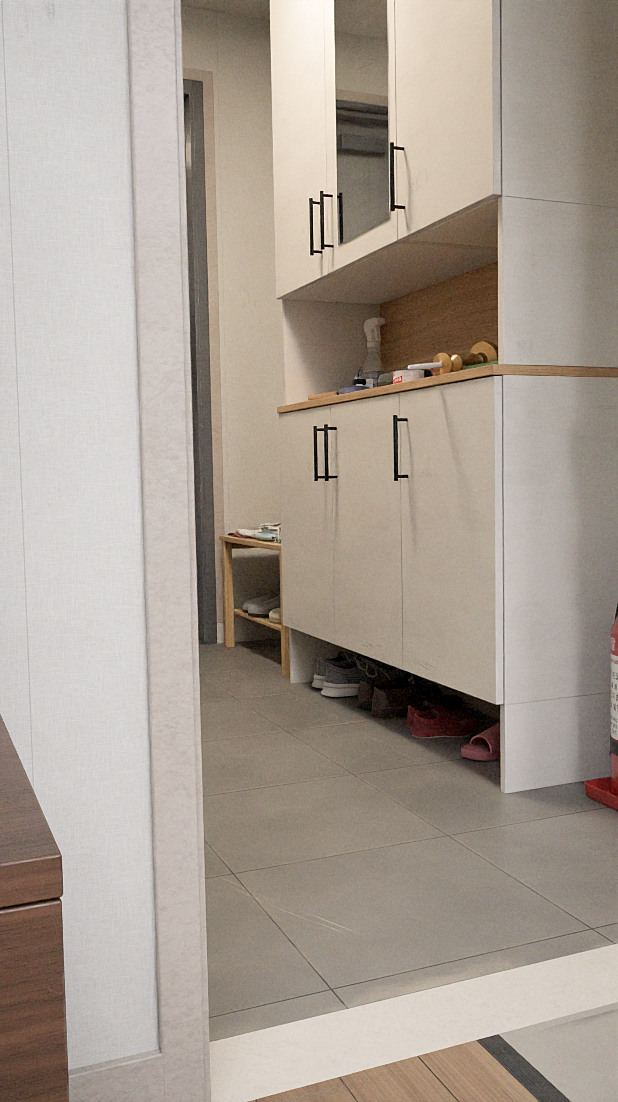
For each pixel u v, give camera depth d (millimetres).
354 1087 1052
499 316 1939
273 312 3850
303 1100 1032
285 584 3040
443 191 2074
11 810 593
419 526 2236
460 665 2097
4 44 881
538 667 2008
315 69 2655
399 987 1254
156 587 950
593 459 2029
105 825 958
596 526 2042
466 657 2073
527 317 1949
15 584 913
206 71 3691
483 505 1986
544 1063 1088
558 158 1954
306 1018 1187
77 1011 958
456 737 2424
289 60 2821
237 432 3824
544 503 1990
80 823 948
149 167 924
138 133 918
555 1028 1156
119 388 938
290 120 2834
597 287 2007
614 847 1703
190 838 978
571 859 1654
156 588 950
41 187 900
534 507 1982
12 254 894
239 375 3814
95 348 927
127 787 964
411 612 2290
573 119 1962
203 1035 997
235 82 3739
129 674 958
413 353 2931
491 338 2546
